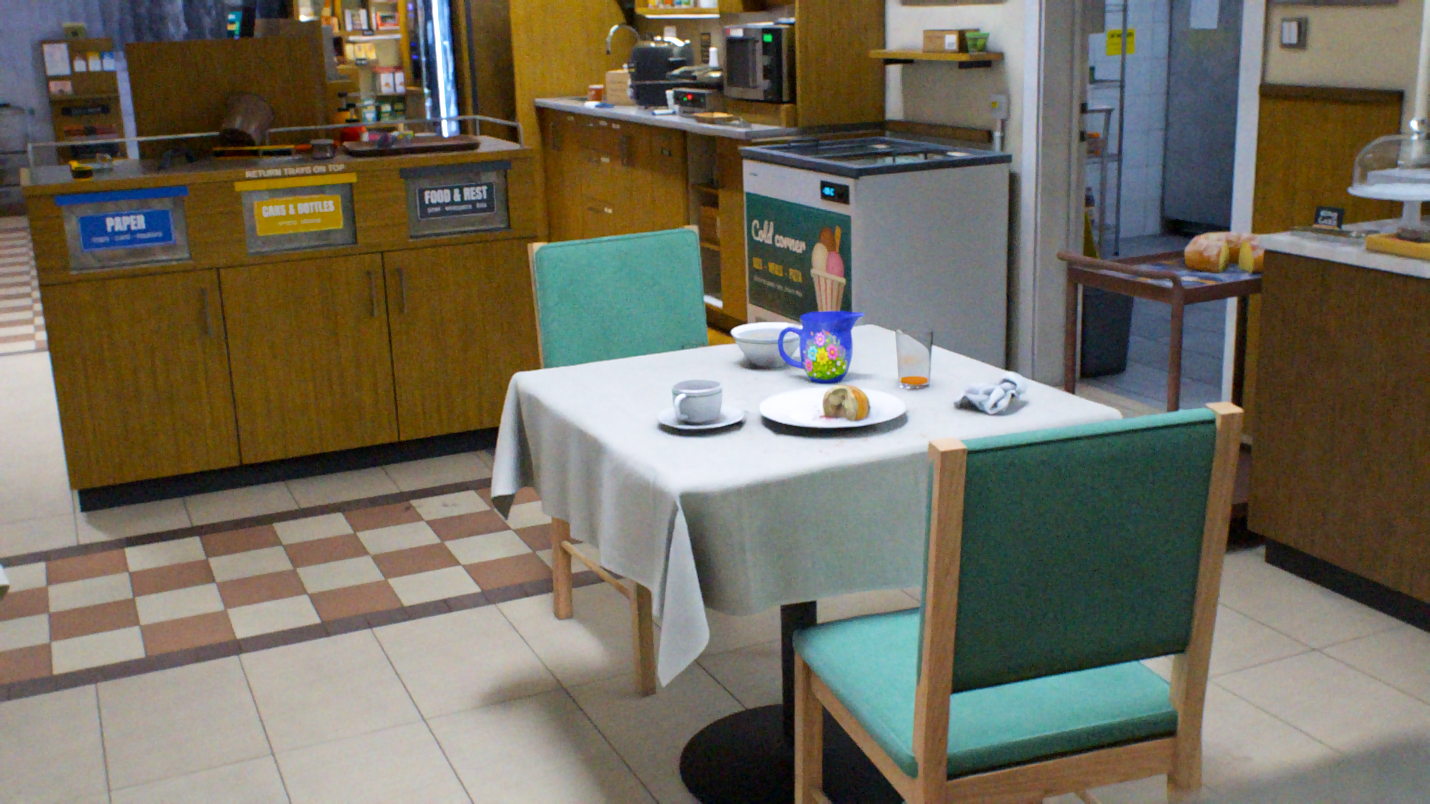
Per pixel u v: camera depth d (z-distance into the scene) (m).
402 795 2.852
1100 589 1.944
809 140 6.042
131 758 3.033
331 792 2.872
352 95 5.296
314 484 4.738
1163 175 8.749
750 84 6.204
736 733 3.013
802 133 6.139
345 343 4.695
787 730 2.879
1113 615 1.965
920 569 2.391
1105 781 2.059
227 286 4.509
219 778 2.941
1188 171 8.499
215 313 4.512
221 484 4.702
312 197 4.576
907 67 6.044
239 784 2.916
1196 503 1.944
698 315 3.602
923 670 1.913
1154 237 8.722
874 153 5.715
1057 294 5.490
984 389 2.567
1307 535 3.593
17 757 3.055
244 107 4.789
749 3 7.054
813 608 2.813
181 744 3.083
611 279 3.486
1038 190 5.364
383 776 2.925
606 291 3.481
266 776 2.942
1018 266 5.538
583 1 8.461
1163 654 2.027
